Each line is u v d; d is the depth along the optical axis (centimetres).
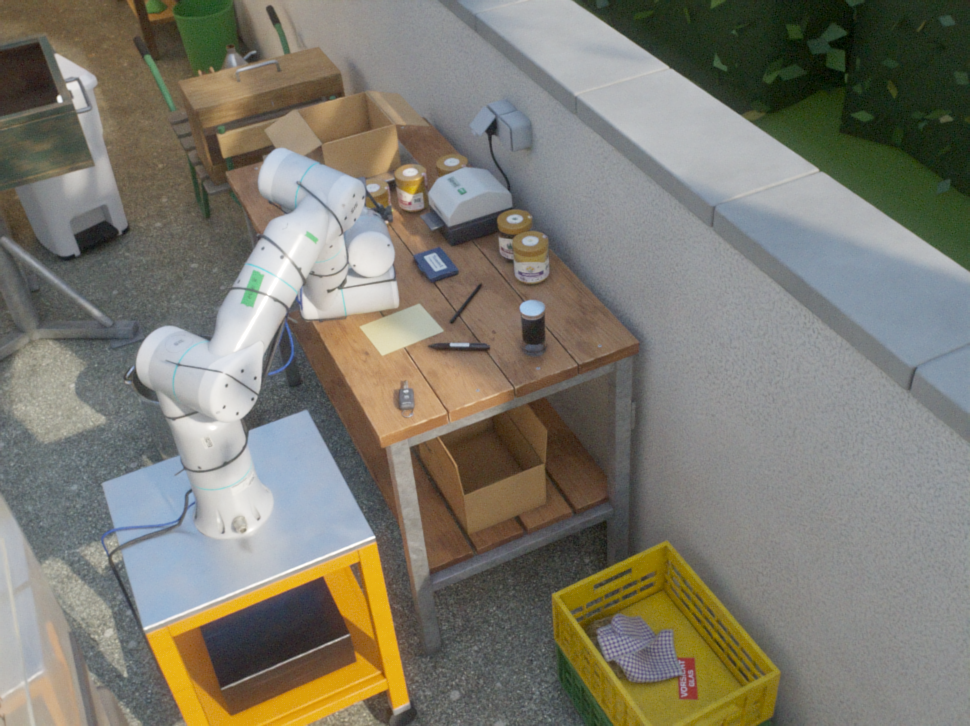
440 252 259.2
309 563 204.4
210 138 380.2
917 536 167.5
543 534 259.4
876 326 161.3
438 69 297.6
